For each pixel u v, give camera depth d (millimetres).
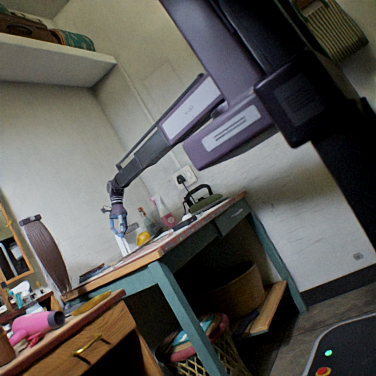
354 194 696
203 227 1597
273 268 2131
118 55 2511
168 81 2336
